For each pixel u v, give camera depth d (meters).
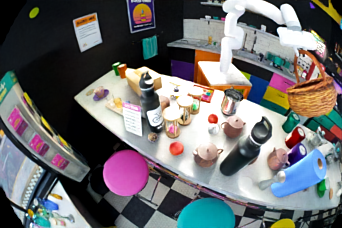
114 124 0.568
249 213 0.812
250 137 0.232
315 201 0.156
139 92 0.679
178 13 1.576
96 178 1.021
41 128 0.376
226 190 0.343
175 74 2.126
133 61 1.301
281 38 0.283
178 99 0.488
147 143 0.493
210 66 1.022
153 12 1.136
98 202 0.908
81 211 0.516
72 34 0.520
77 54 0.660
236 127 0.444
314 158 0.158
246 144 0.250
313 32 0.572
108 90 0.771
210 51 1.491
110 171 0.626
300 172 0.191
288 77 1.065
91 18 0.578
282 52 1.260
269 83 1.328
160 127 0.504
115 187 0.557
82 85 0.832
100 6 0.575
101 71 0.969
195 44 1.572
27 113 0.259
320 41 0.551
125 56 1.160
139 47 1.279
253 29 1.201
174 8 1.426
